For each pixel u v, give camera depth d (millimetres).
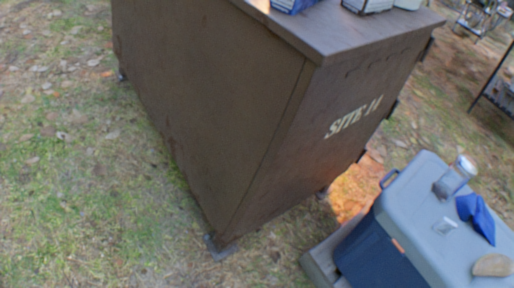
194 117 861
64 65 1838
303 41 406
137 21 1176
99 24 2303
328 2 551
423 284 442
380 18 512
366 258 632
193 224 1033
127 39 1366
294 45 425
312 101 472
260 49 528
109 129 1418
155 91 1143
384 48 499
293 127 498
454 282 372
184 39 821
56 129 1401
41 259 900
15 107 1520
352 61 458
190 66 821
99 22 2331
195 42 765
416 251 468
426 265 438
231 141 689
